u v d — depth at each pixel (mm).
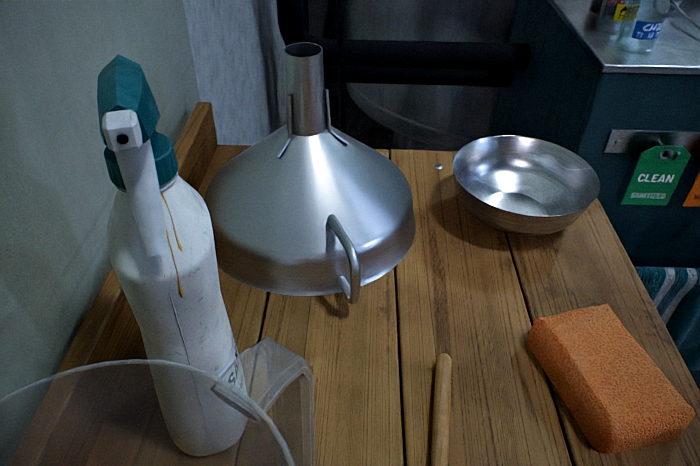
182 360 326
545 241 576
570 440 405
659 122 833
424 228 589
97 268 461
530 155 637
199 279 294
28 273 364
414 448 398
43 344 384
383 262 530
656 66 775
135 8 523
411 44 1131
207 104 670
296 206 501
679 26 899
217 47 823
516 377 446
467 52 1127
